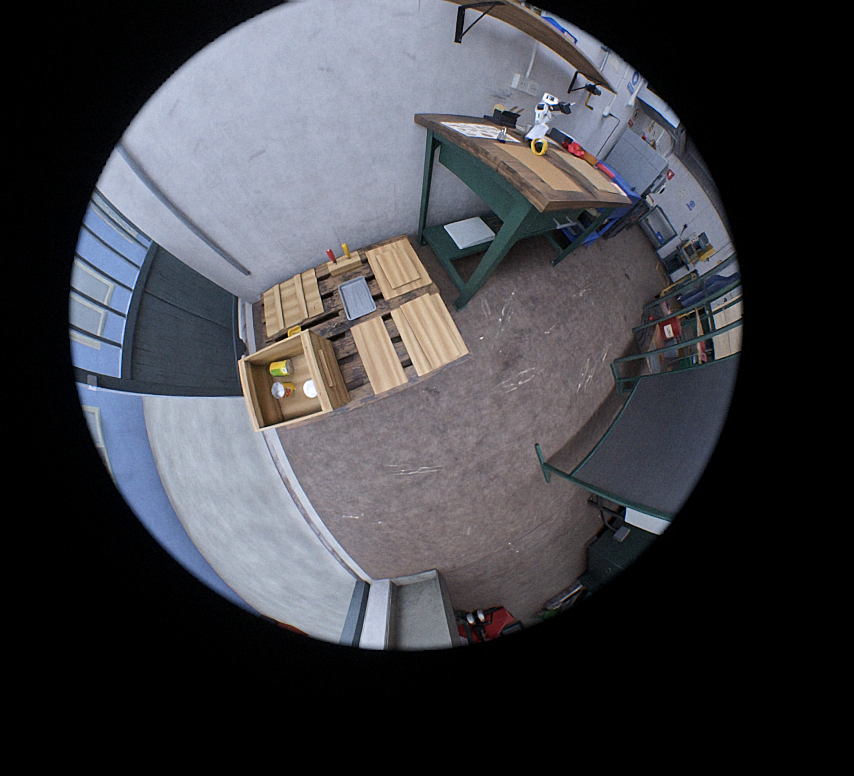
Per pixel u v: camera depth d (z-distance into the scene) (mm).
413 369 854
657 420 286
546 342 1028
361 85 305
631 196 481
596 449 531
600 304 1138
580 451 746
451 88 372
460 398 926
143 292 270
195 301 619
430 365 847
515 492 700
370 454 816
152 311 318
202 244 511
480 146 346
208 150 233
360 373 844
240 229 600
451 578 416
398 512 685
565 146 508
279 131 346
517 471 755
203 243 512
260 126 289
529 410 887
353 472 773
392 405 913
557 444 792
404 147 621
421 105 439
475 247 1060
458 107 465
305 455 789
